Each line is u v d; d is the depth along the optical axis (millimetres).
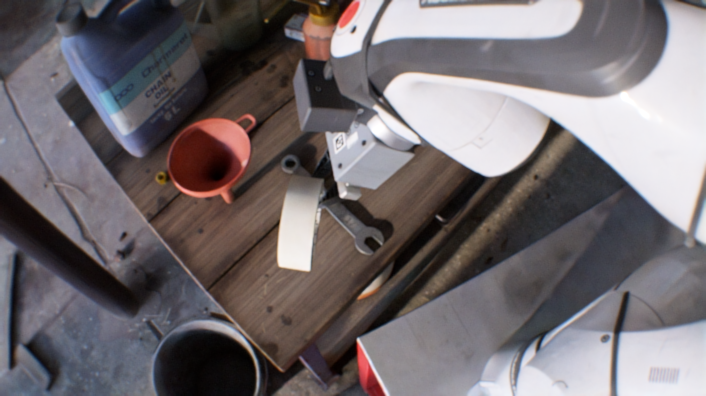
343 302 671
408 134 453
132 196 752
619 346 304
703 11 146
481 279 745
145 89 686
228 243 713
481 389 655
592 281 737
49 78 2054
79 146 1842
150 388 1392
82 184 1753
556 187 1730
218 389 1385
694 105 138
